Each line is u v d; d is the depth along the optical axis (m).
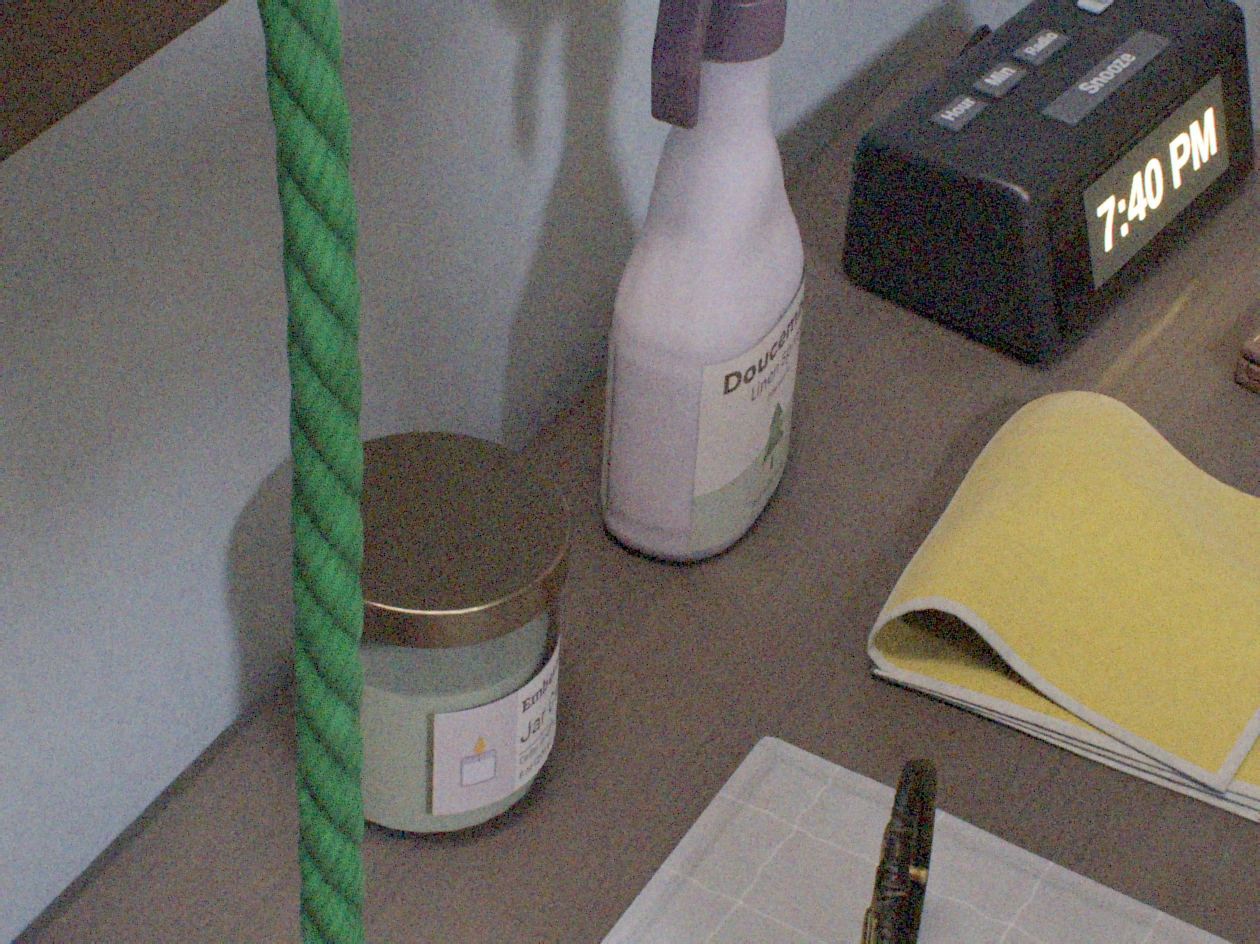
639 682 0.945
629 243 1.085
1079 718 0.935
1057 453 0.990
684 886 0.877
